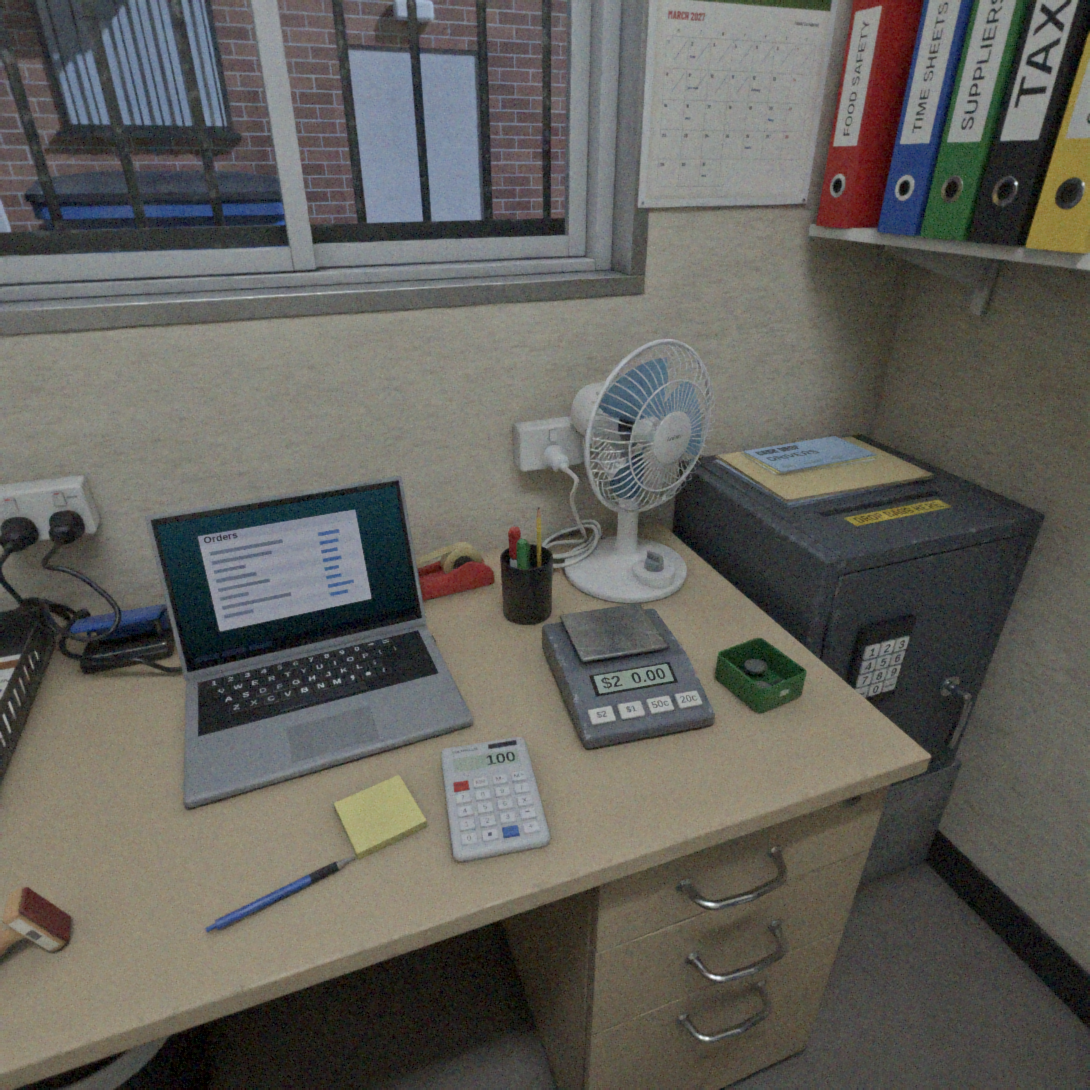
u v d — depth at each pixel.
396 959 1.370
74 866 0.707
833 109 1.152
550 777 0.809
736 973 0.889
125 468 1.016
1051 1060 1.215
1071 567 1.155
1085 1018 1.261
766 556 1.139
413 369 1.099
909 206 1.000
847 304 1.334
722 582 1.187
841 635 1.098
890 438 1.461
